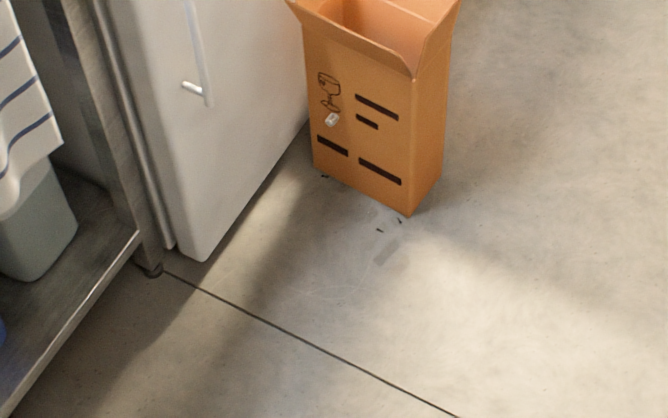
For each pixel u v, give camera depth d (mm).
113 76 1513
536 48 2117
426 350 1805
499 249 1896
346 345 1815
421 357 1799
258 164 1878
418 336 1818
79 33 1393
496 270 1876
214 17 1532
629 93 2055
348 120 1814
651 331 1808
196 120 1611
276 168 1998
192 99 1574
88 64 1439
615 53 2104
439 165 1935
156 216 1796
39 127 1250
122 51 1454
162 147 1600
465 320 1830
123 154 1612
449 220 1929
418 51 1753
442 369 1787
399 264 1888
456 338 1814
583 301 1840
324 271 1886
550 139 2009
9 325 1674
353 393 1771
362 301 1855
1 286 1709
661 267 1867
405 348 1808
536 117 2035
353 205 1952
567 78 2078
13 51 1153
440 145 1886
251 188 1894
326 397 1769
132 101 1565
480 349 1802
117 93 1545
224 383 1788
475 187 1962
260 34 1681
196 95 1579
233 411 1763
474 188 1961
